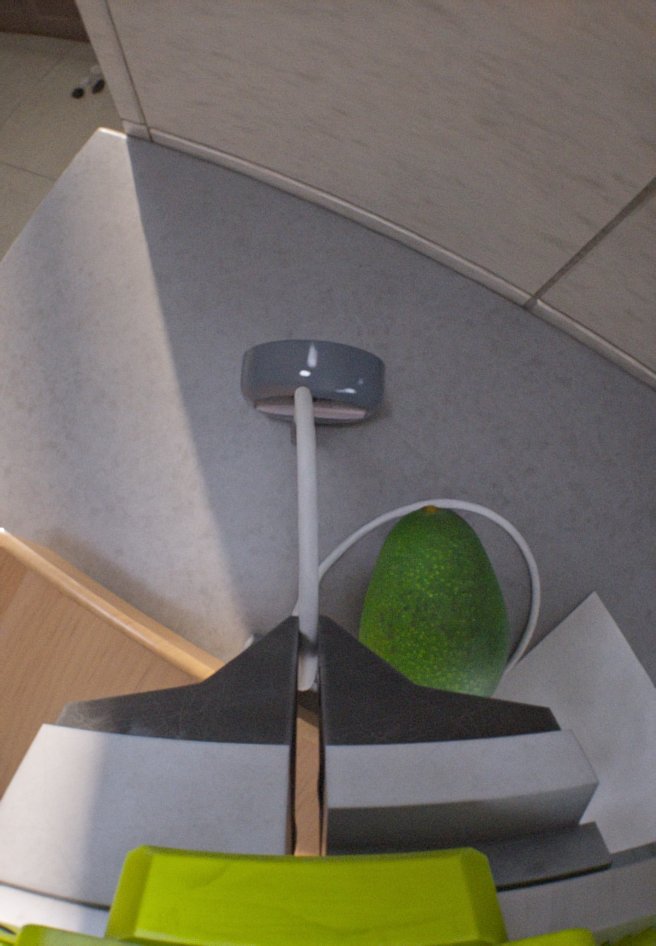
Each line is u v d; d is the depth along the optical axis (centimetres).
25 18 114.8
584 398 28.0
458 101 17.1
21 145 122.8
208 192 28.3
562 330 28.8
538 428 27.7
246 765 6.5
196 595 26.2
